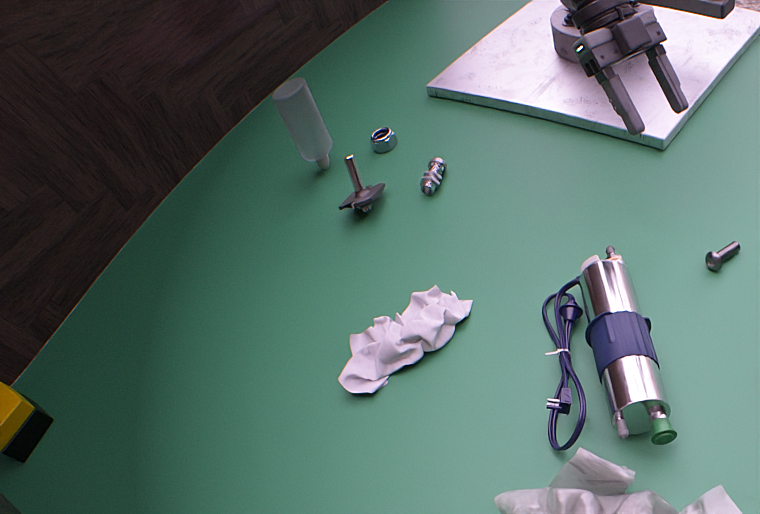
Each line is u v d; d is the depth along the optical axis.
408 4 0.924
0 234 0.529
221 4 0.649
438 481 0.544
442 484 0.543
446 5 0.910
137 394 0.584
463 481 0.545
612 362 0.531
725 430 0.567
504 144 0.730
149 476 0.541
